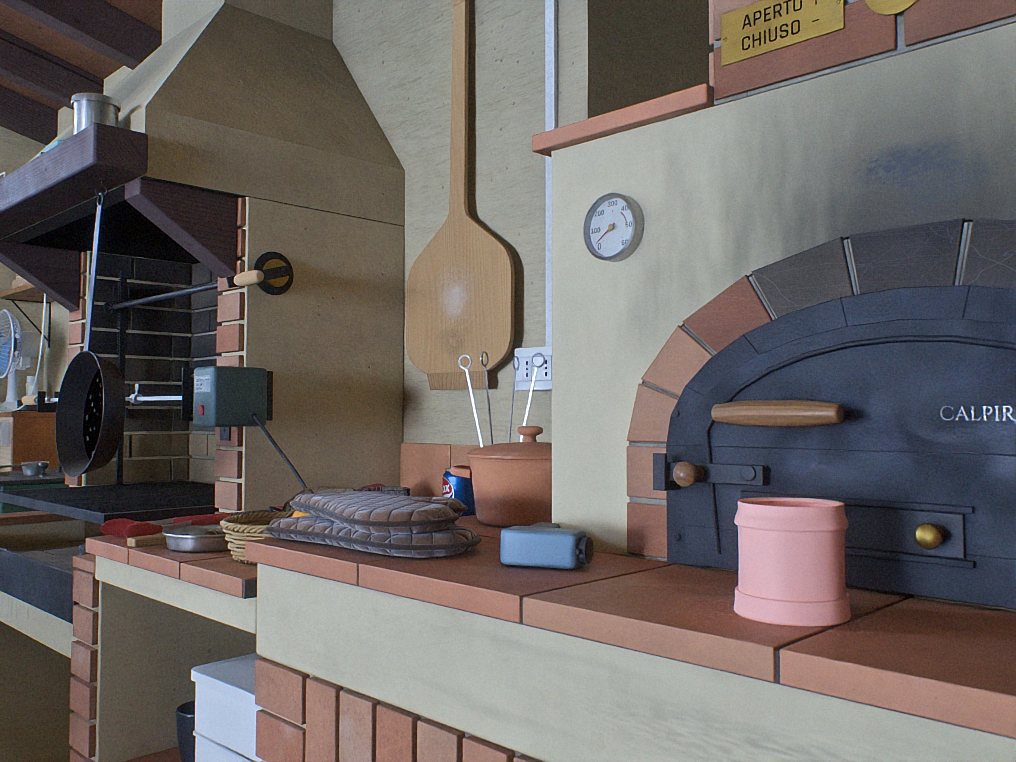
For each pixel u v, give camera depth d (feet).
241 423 5.322
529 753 2.656
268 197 5.928
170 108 5.490
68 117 11.985
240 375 5.325
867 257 2.747
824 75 2.881
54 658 7.475
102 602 5.084
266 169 5.924
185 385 5.459
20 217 6.466
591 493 3.509
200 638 5.494
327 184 6.266
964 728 1.811
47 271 7.576
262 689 3.720
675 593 2.660
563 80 5.665
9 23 10.165
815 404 2.623
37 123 12.089
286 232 6.018
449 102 6.440
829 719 2.011
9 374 11.364
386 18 7.012
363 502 3.556
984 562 2.445
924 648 2.041
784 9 2.951
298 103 6.481
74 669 5.197
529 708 2.660
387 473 6.562
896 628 2.231
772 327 2.944
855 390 2.715
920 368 2.582
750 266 3.049
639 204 3.390
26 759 7.298
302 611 3.541
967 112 2.572
